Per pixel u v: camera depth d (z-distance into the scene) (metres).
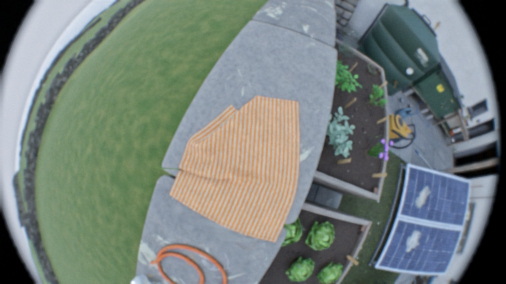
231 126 0.377
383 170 0.701
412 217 0.738
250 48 0.460
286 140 0.385
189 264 0.308
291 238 0.607
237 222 0.339
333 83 0.427
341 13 1.161
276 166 0.369
